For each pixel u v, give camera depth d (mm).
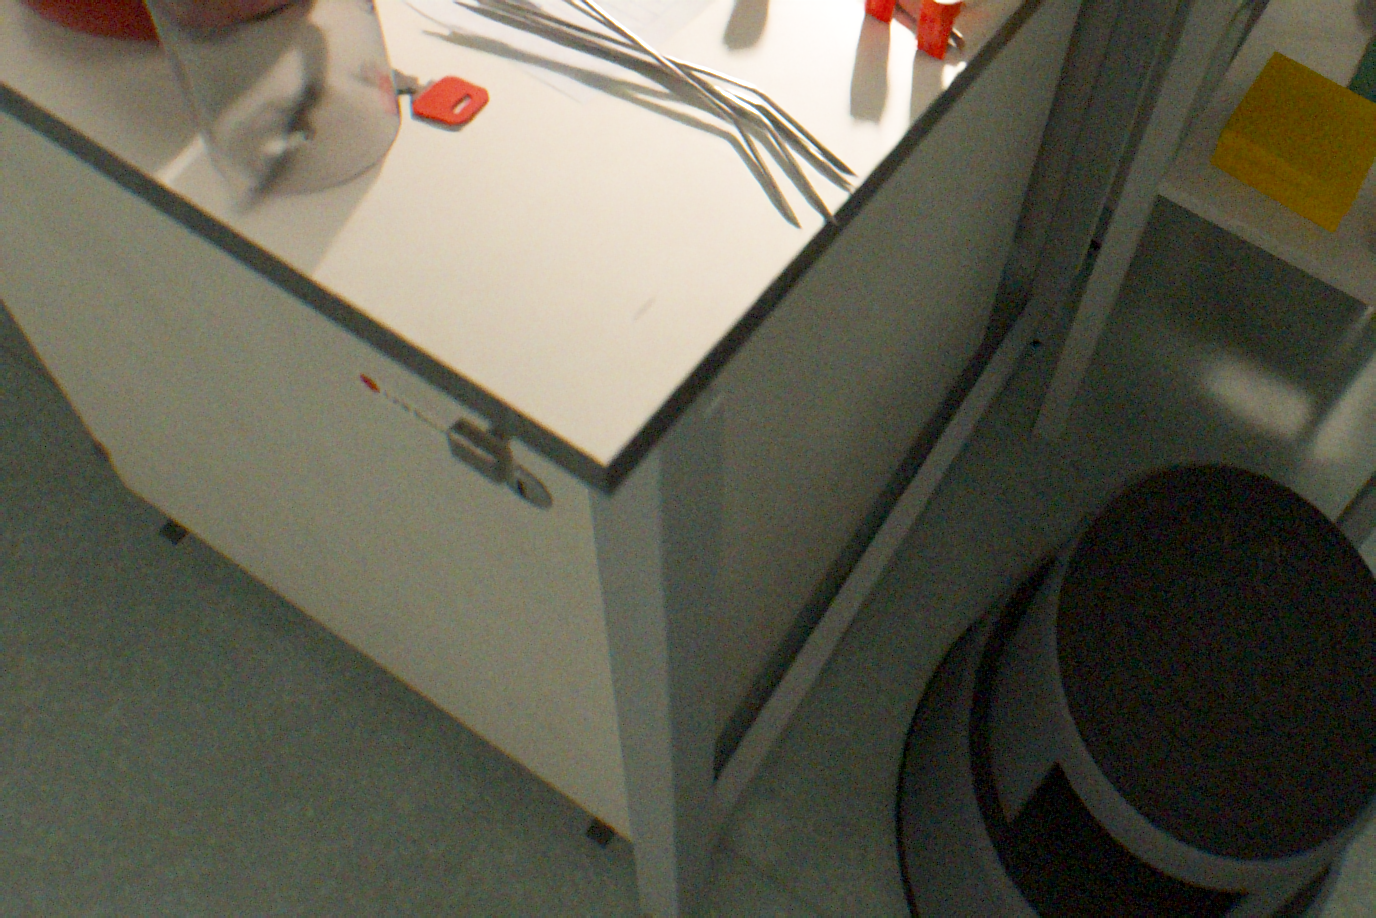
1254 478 964
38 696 1006
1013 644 949
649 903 946
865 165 503
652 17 536
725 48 533
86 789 969
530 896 986
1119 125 1201
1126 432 1428
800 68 535
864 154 507
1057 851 909
